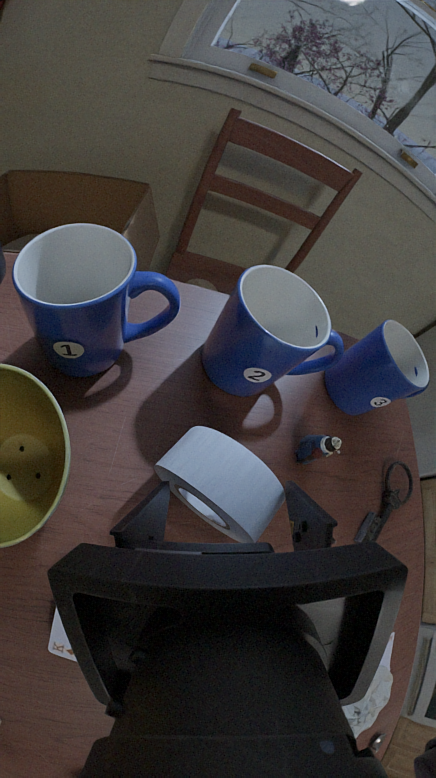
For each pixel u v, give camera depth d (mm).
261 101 420
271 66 334
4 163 454
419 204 637
